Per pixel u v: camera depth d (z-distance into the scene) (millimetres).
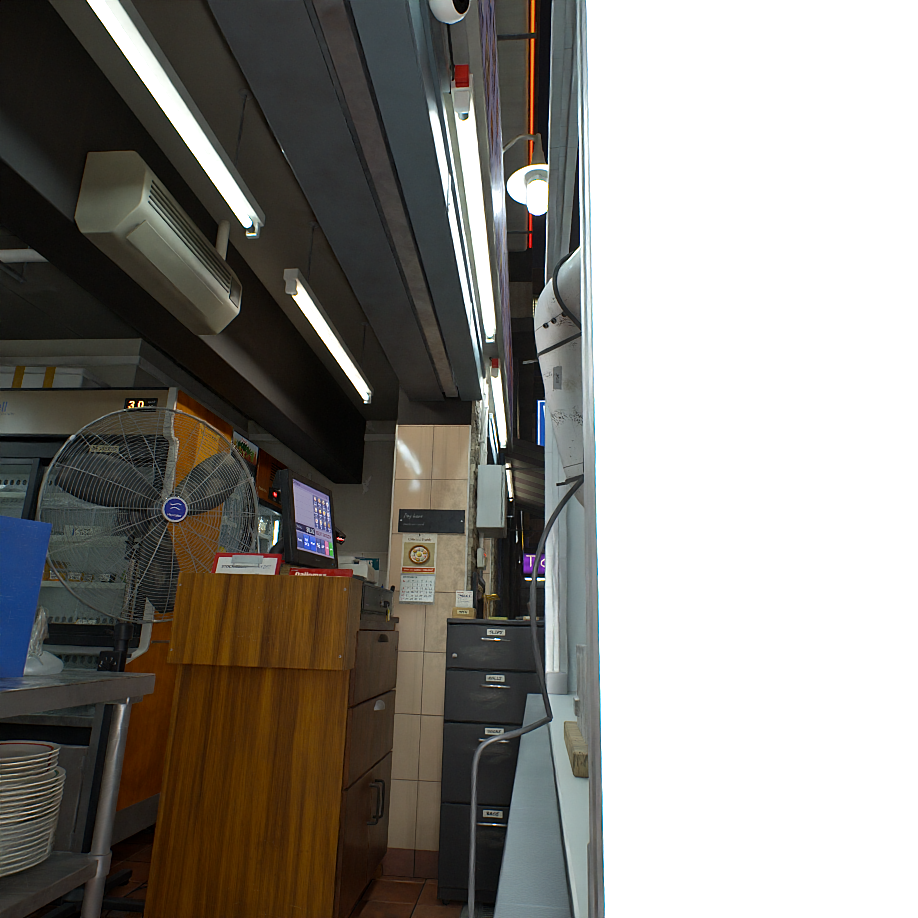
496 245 2266
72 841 2403
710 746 145
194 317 2323
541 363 738
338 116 1390
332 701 2083
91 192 1869
